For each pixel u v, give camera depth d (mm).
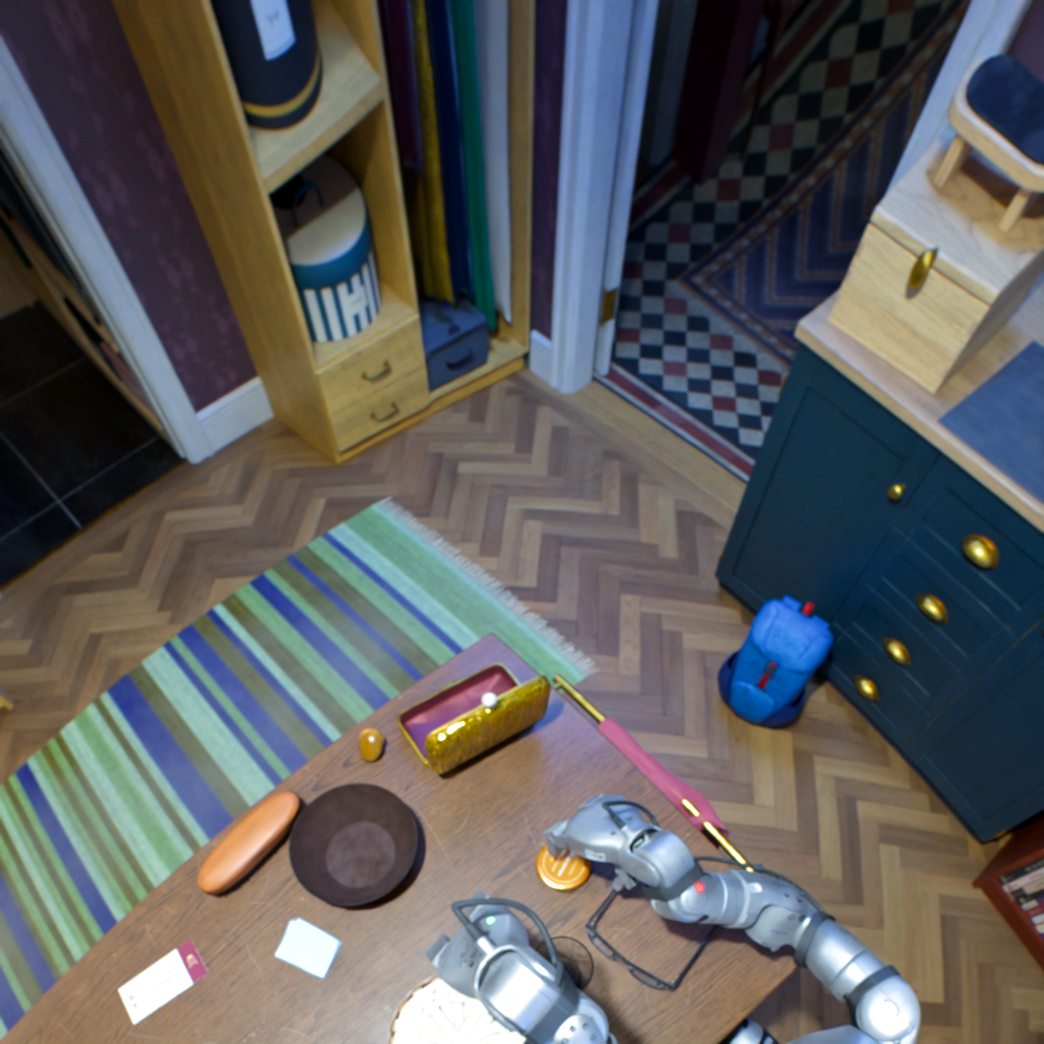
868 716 1905
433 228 1735
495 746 937
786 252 2353
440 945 629
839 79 2475
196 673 1968
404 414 2077
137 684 1967
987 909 1821
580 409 2195
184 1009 874
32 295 2311
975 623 1309
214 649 1983
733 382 2233
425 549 2044
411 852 873
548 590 2012
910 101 2440
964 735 1578
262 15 1341
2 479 2172
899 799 1882
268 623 1997
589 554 2041
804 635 1511
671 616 1993
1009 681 1338
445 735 797
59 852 1864
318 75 1429
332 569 2035
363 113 1455
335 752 937
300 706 1935
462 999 803
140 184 1629
